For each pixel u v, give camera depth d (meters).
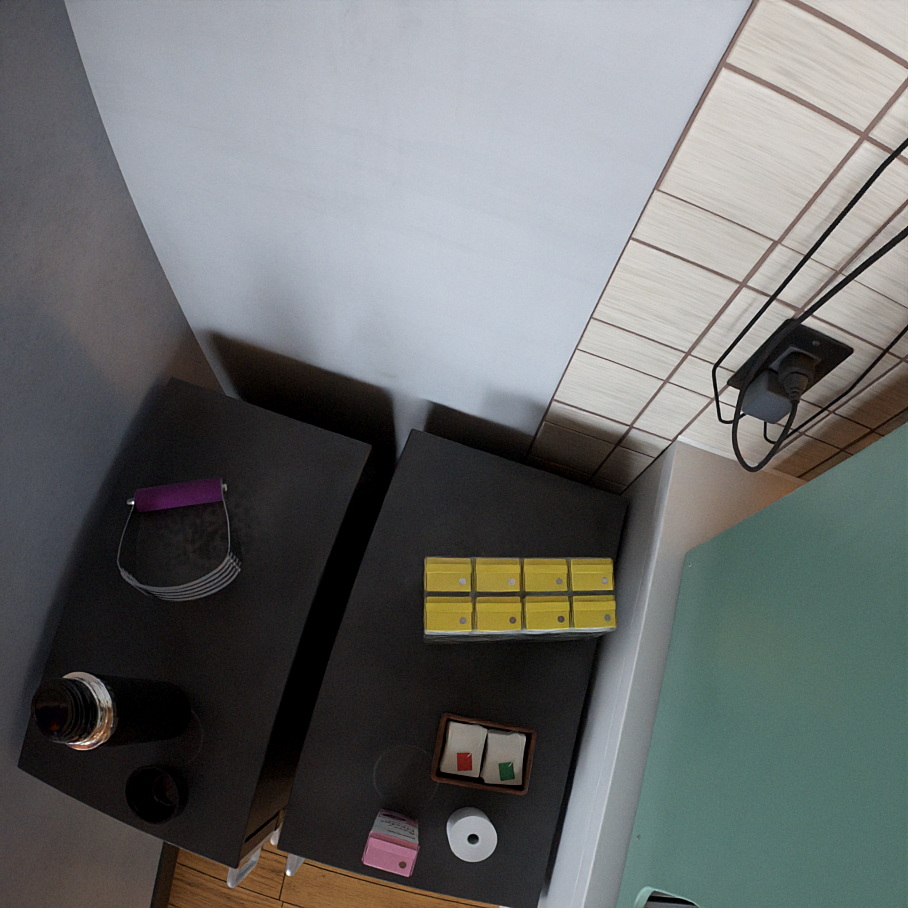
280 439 0.684
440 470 0.737
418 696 0.632
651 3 0.282
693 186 0.390
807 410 0.604
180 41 0.319
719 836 0.382
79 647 0.515
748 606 0.471
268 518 0.647
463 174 0.426
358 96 0.367
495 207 0.453
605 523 0.780
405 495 0.711
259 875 1.063
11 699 0.456
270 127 0.398
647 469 0.798
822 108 0.313
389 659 0.637
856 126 0.317
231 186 0.463
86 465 0.557
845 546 0.371
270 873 1.074
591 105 0.354
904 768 0.254
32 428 0.443
